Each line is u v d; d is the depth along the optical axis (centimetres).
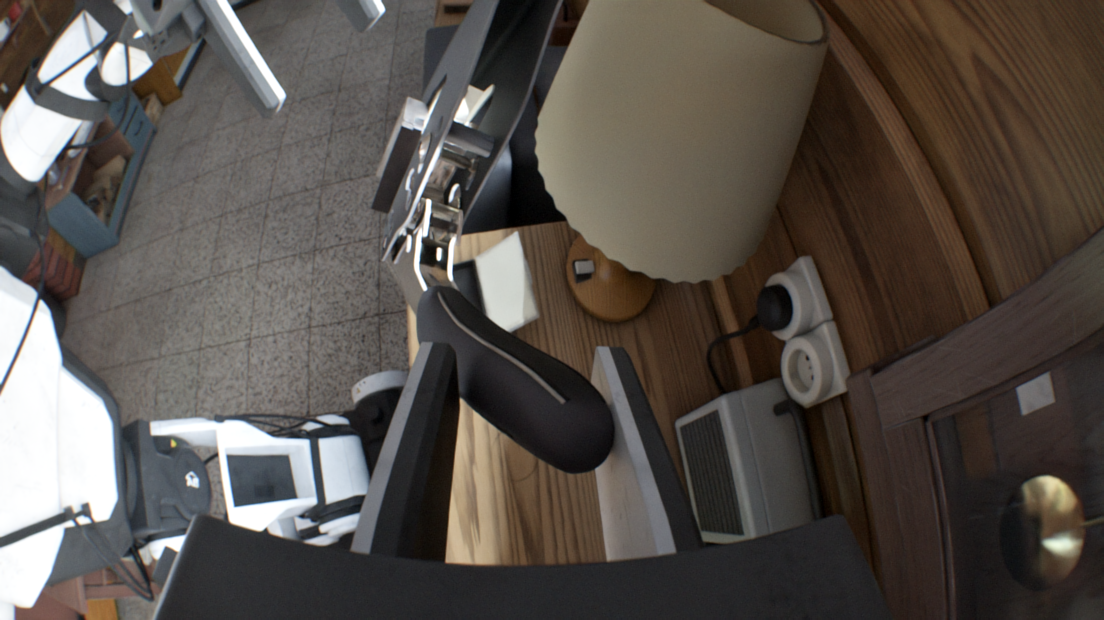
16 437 8.9
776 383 39.3
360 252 145.4
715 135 22.2
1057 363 7.2
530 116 65.5
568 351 53.0
